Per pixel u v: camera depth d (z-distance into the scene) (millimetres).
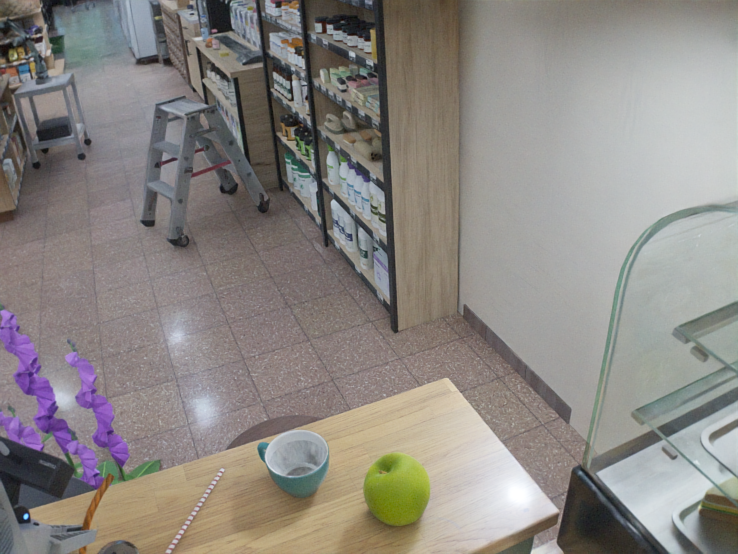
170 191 3860
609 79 1751
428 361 2804
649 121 1653
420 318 3023
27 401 2706
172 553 844
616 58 1700
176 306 3298
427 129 2561
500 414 2495
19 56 7872
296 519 888
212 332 3084
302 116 3539
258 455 998
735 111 1383
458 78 2505
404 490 820
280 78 3868
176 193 3726
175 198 3734
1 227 4311
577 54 1846
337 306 3210
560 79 1954
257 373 2804
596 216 1975
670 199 1659
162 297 3381
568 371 2343
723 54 1367
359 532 863
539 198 2242
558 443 2338
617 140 1793
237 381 2765
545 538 1989
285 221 4052
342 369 2795
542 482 2188
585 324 2174
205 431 2511
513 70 2173
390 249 2757
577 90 1894
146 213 4063
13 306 3395
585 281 2114
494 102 2342
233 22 5105
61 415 2621
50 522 891
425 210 2744
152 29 8299
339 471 961
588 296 2119
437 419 1043
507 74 2214
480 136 2502
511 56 2160
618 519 791
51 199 4667
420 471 844
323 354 2892
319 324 3089
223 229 4015
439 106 2532
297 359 2872
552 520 869
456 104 2558
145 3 8100
